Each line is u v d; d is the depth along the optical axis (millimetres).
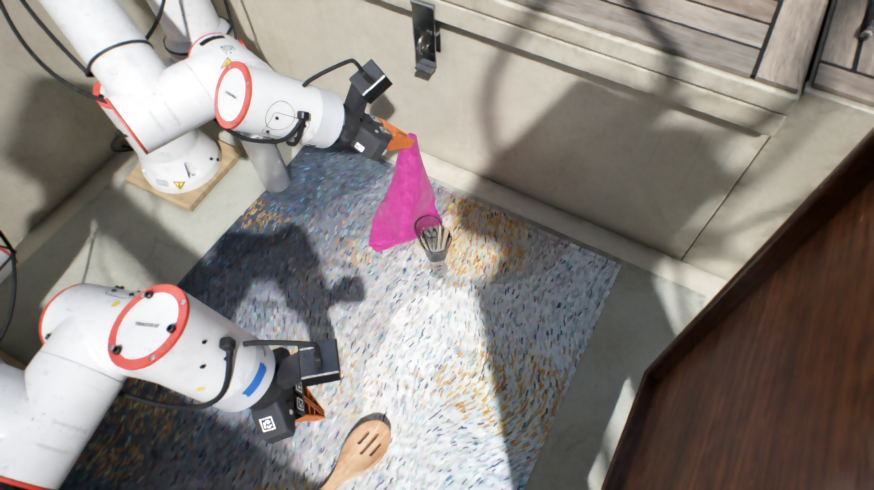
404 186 918
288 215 1045
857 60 655
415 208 954
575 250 1000
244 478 802
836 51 661
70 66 977
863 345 286
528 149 961
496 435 831
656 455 594
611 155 873
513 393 864
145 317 475
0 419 453
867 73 641
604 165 898
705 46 667
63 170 1046
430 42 844
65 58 963
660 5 710
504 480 798
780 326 412
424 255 997
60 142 1018
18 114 932
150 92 655
